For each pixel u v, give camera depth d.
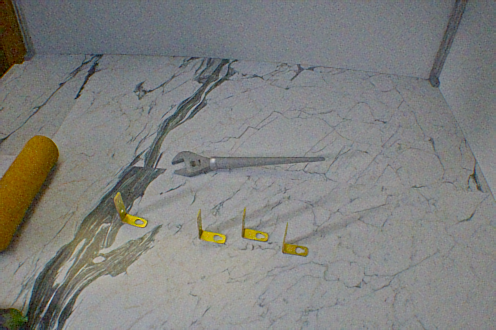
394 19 0.856
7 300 0.486
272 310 0.505
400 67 0.950
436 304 0.510
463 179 0.698
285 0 0.852
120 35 0.946
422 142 0.773
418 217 0.628
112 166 0.689
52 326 0.467
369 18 0.863
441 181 0.692
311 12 0.868
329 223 0.615
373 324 0.490
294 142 0.754
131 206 0.625
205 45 0.956
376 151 0.745
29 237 0.567
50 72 0.923
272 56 0.965
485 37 0.707
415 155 0.742
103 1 0.877
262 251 0.574
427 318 0.494
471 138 0.764
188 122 0.787
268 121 0.799
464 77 0.801
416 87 0.931
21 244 0.556
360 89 0.905
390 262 0.563
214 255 0.565
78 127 0.766
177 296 0.514
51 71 0.926
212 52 0.970
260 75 0.928
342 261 0.564
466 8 0.782
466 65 0.791
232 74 0.926
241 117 0.805
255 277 0.541
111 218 0.605
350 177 0.691
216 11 0.885
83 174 0.672
